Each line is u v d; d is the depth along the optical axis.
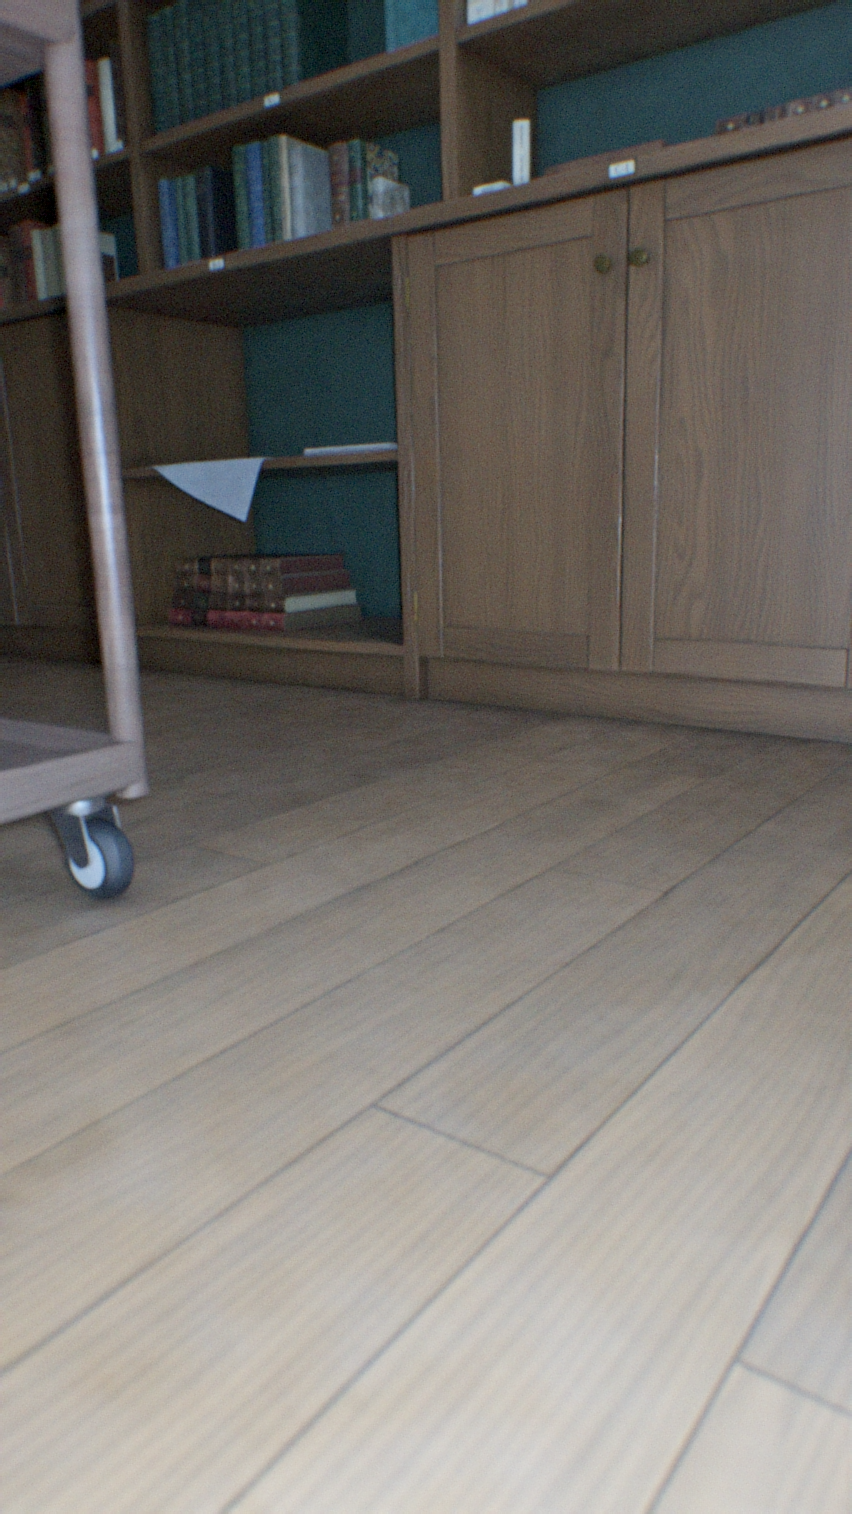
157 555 2.428
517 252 1.620
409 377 1.780
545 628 1.726
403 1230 0.501
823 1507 0.357
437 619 1.847
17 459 2.503
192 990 0.762
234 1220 0.511
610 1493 0.364
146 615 2.423
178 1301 0.459
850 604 1.430
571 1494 0.364
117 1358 0.429
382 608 2.465
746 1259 0.476
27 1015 0.730
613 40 1.774
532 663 1.749
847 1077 0.624
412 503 1.830
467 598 1.807
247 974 0.786
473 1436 0.388
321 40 2.061
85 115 0.808
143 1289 0.467
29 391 2.422
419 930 0.861
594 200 1.524
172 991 0.761
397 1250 0.487
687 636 1.581
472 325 1.693
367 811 1.210
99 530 0.872
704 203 1.433
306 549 2.571
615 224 1.513
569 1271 0.471
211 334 2.477
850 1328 0.434
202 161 2.322
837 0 1.653
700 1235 0.492
